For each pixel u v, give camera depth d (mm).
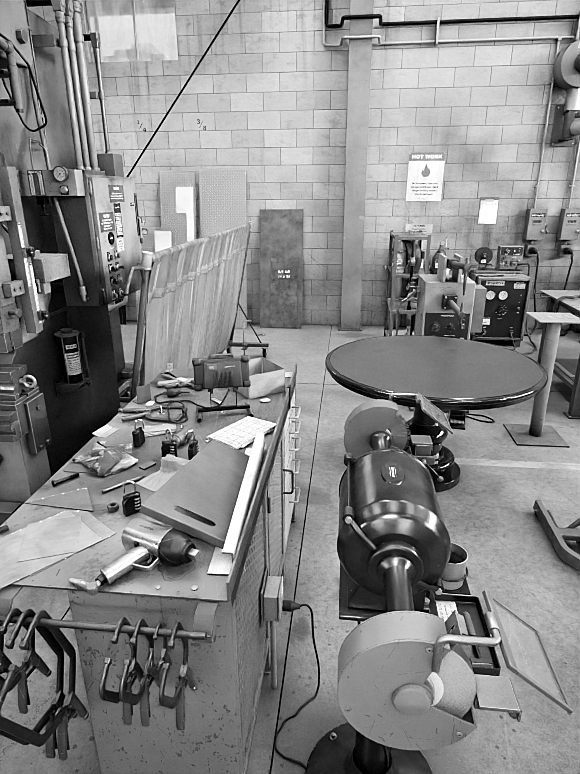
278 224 6824
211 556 1332
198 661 1294
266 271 6959
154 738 1410
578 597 2365
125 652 1311
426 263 5428
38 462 2642
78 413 3587
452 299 4022
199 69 6337
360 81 5933
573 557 2511
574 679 1968
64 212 2967
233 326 5707
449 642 762
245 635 1507
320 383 5029
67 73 2967
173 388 2375
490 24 5865
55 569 1289
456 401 2562
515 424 4093
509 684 851
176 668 1311
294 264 6892
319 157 6529
